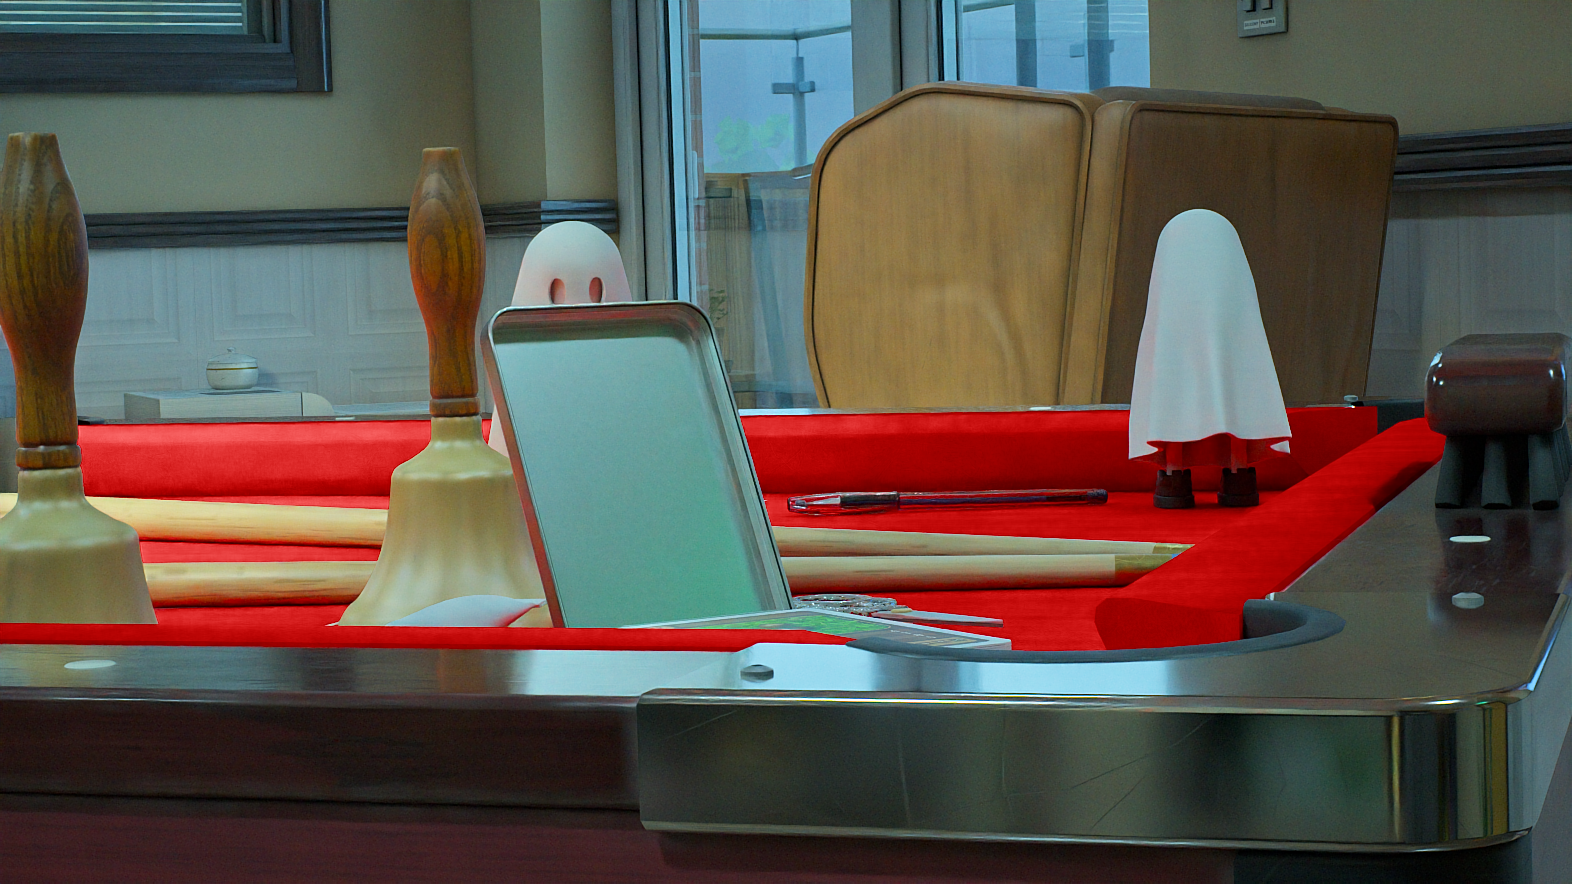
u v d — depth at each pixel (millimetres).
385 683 600
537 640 656
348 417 1647
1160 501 1363
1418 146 3071
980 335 2552
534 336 838
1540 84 2937
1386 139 2945
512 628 680
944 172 2549
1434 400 904
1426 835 527
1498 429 900
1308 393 2867
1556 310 2935
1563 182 2891
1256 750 532
